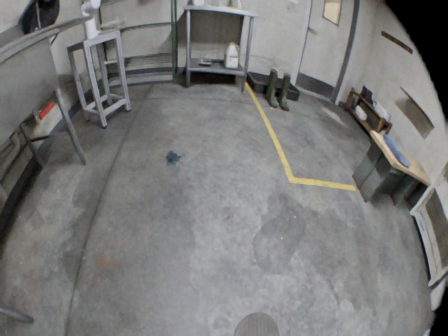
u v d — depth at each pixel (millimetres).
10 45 275
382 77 1133
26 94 500
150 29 1730
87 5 713
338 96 2024
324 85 2052
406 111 845
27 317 531
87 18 690
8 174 803
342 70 1709
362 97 1578
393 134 1232
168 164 1145
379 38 805
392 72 875
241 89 1845
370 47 1103
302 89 2223
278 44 1720
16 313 466
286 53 1789
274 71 1579
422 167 730
